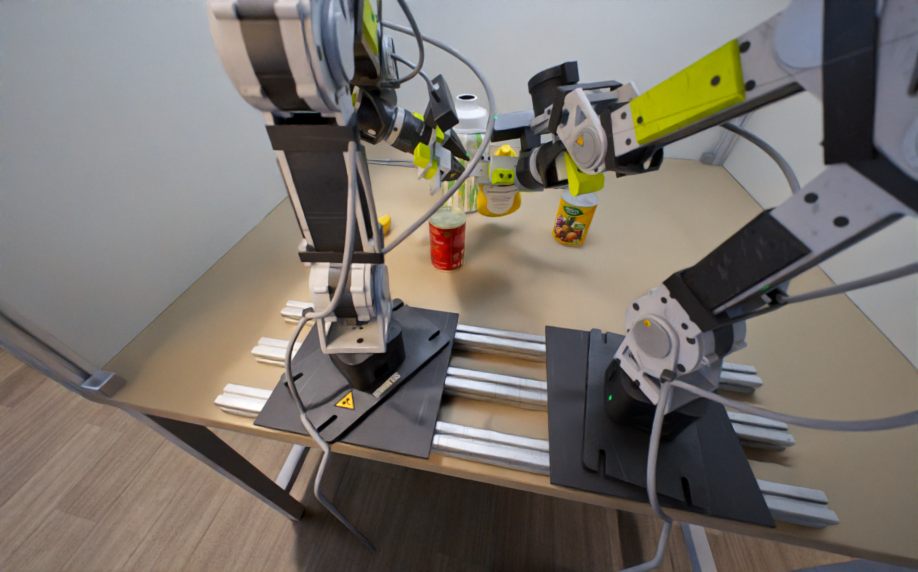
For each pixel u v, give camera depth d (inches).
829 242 7.77
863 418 17.96
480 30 37.05
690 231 30.72
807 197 7.92
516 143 44.75
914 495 15.34
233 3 7.76
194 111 23.93
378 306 14.78
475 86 40.95
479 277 26.11
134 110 20.16
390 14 37.52
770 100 9.70
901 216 8.08
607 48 36.13
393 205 34.01
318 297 13.80
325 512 43.98
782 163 13.18
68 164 17.44
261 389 17.89
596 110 16.14
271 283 25.58
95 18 17.80
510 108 41.93
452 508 44.33
